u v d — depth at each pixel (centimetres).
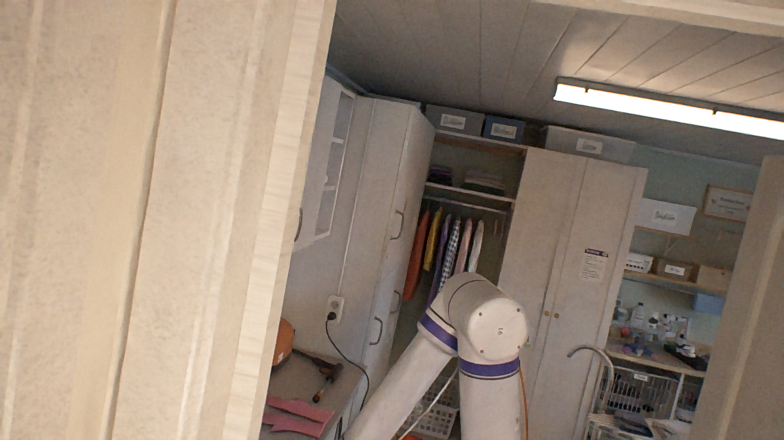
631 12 43.6
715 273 384.4
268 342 48.9
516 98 301.3
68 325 36.4
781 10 40.1
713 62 158.6
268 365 50.3
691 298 409.6
